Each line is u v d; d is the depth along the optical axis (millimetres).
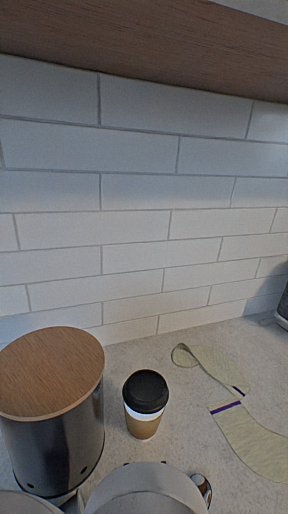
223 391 460
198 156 416
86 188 375
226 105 394
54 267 416
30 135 320
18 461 277
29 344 308
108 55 257
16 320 436
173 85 355
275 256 607
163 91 352
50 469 279
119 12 173
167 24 184
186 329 611
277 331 628
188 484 147
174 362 512
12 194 344
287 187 518
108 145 359
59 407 239
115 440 372
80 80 313
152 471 149
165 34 200
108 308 497
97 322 503
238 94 384
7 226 361
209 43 211
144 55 249
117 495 115
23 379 264
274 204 527
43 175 347
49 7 175
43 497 307
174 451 364
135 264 471
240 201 491
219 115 397
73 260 422
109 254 442
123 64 281
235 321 653
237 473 346
